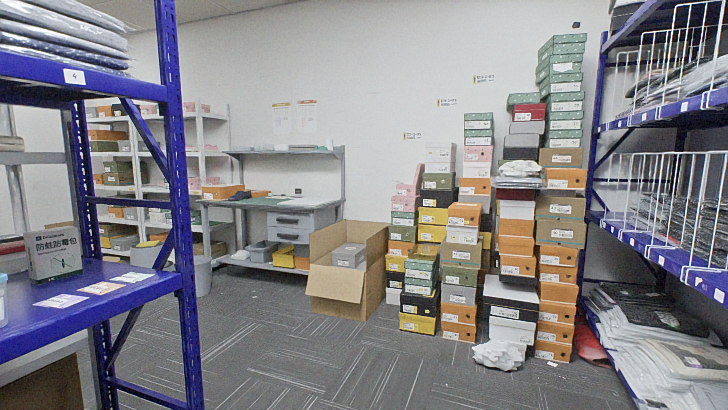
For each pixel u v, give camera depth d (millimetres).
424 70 2730
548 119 2215
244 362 1958
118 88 863
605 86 2313
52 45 773
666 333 1723
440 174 2453
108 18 883
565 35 2086
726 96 983
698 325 1729
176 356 2016
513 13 2452
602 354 1916
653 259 1358
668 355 1464
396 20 2757
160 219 3541
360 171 3049
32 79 703
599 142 2369
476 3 2530
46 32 757
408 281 2277
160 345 2133
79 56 821
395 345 2137
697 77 1387
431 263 2210
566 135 2160
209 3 3080
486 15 2517
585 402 1643
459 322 2158
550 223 1960
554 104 2159
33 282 982
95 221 1260
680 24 1849
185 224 1076
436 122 2751
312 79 3098
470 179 2375
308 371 1877
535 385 1765
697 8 1650
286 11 3101
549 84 2153
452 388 1741
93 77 809
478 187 2367
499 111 2572
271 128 3329
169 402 1208
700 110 1135
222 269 3570
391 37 2790
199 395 1168
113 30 911
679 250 1344
